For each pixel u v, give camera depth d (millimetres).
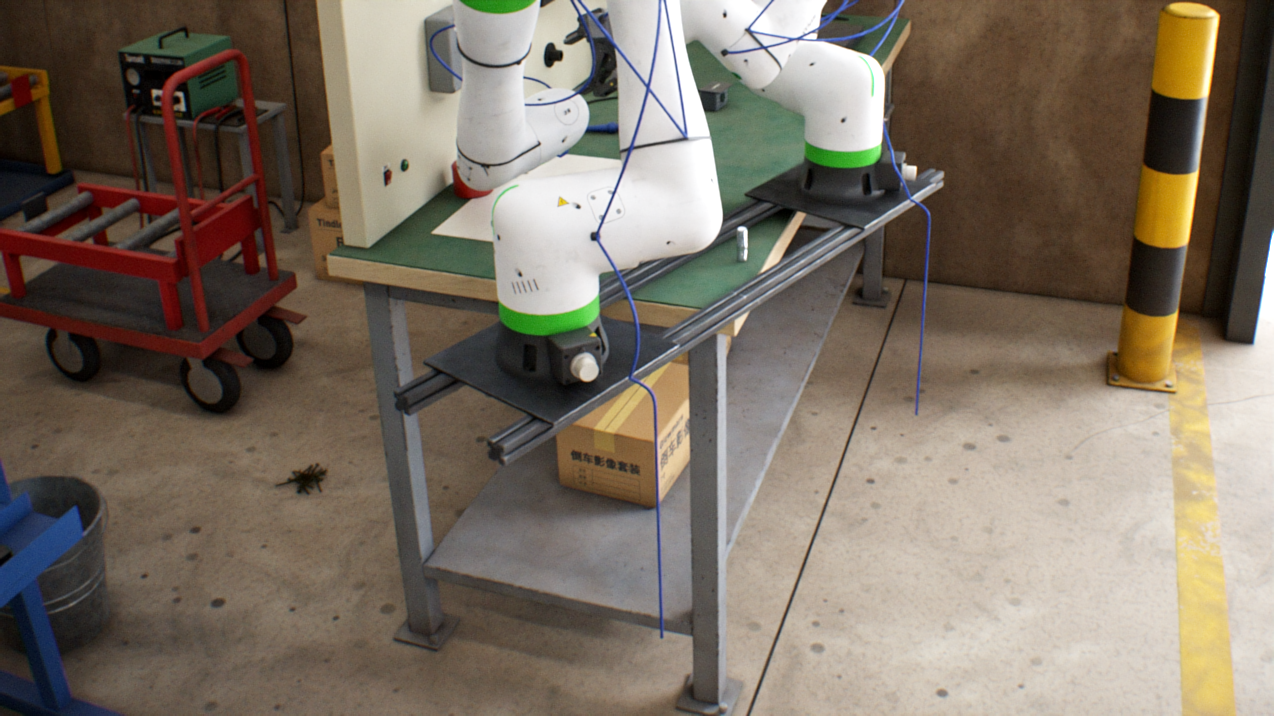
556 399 1609
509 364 1661
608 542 2412
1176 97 3006
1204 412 3153
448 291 2048
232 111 4024
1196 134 3041
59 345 3261
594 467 2535
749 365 3043
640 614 2223
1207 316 3625
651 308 1943
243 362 3085
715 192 1695
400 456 2262
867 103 2151
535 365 1661
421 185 2278
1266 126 3264
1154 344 3238
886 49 3228
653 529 2450
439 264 2064
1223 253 3547
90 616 2354
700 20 1947
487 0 1686
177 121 3965
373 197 2120
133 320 3097
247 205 3231
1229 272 3561
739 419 2820
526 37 1768
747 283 1929
